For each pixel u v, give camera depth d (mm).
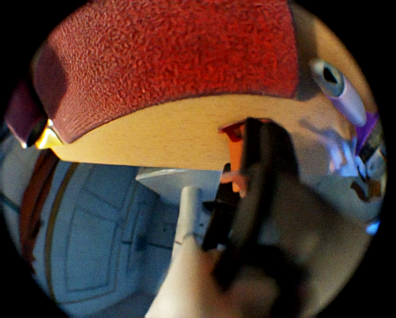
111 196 992
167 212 1909
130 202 1363
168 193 606
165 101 73
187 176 424
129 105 73
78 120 77
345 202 407
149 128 101
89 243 567
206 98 73
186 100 76
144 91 63
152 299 873
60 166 423
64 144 132
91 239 607
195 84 58
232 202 82
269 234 1472
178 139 110
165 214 1887
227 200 83
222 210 81
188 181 457
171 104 79
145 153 134
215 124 91
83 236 529
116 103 69
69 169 506
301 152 95
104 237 781
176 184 494
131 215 1369
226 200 83
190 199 458
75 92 51
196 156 129
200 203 470
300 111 59
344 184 483
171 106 81
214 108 79
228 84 55
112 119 85
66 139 100
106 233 826
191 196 466
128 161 154
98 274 492
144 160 147
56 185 383
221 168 143
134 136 111
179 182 474
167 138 111
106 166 926
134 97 66
